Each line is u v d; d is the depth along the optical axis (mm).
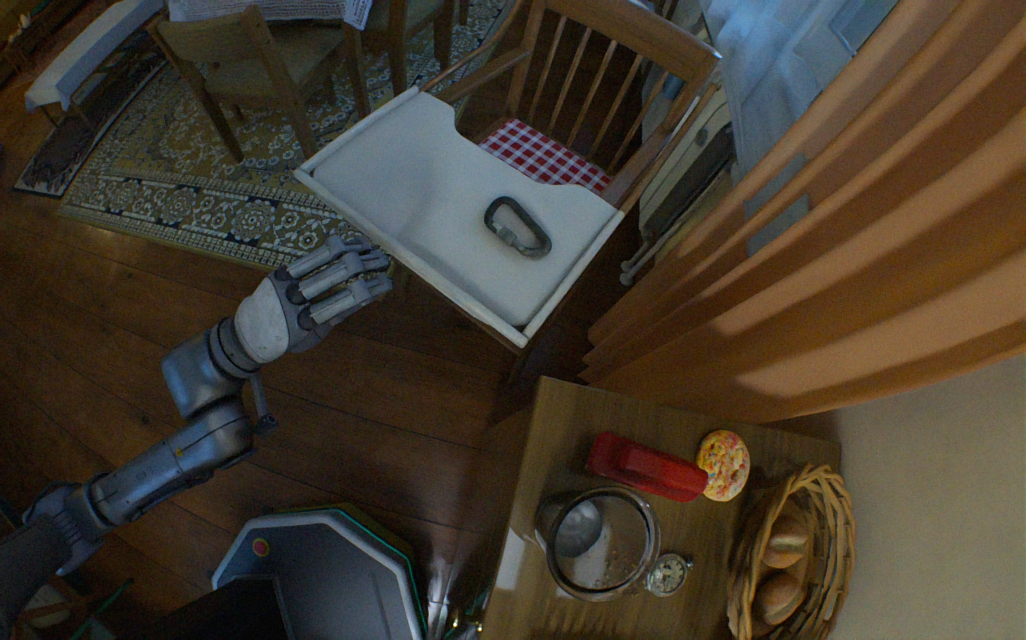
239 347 319
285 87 910
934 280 204
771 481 358
